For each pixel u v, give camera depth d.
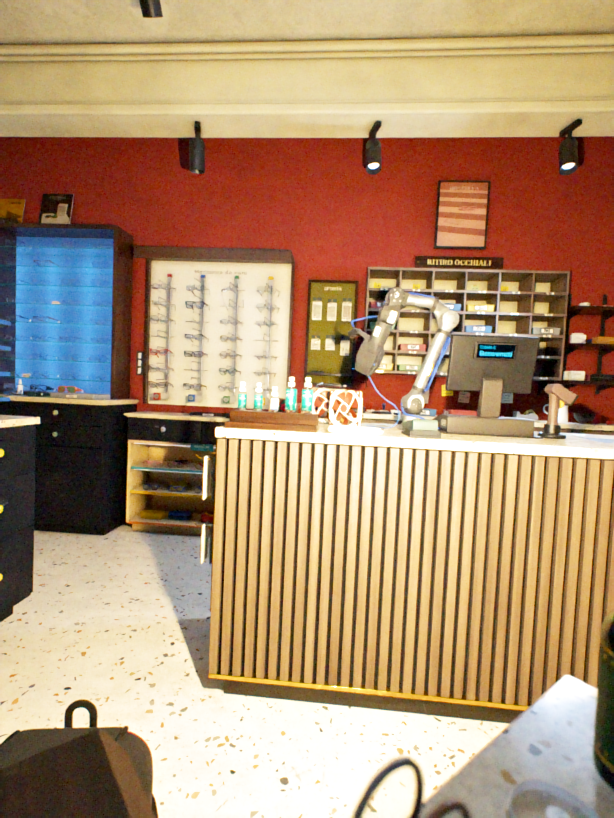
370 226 3.075
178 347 3.213
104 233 3.094
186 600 2.115
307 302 3.108
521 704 1.357
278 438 1.376
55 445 2.873
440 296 2.942
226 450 1.416
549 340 2.913
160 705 1.421
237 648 1.425
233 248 2.922
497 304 2.791
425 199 3.035
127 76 2.545
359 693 1.447
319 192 3.093
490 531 1.340
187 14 2.289
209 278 3.169
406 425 1.462
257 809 1.088
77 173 3.231
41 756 0.350
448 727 1.384
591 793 0.352
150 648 1.721
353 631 1.410
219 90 2.505
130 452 2.991
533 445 1.312
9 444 1.765
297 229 3.118
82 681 1.518
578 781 0.362
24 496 1.863
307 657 1.407
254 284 3.144
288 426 1.387
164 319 3.212
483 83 2.385
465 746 1.313
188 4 2.229
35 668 1.575
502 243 3.007
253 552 1.405
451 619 1.362
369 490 1.364
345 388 3.144
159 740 1.283
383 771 0.227
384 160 3.045
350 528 1.375
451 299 3.018
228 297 3.165
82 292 3.236
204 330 3.191
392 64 2.420
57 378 3.285
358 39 2.396
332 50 2.417
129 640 1.768
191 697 1.463
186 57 2.492
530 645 1.346
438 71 2.401
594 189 2.942
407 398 1.665
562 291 2.806
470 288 3.025
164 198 3.187
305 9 2.225
